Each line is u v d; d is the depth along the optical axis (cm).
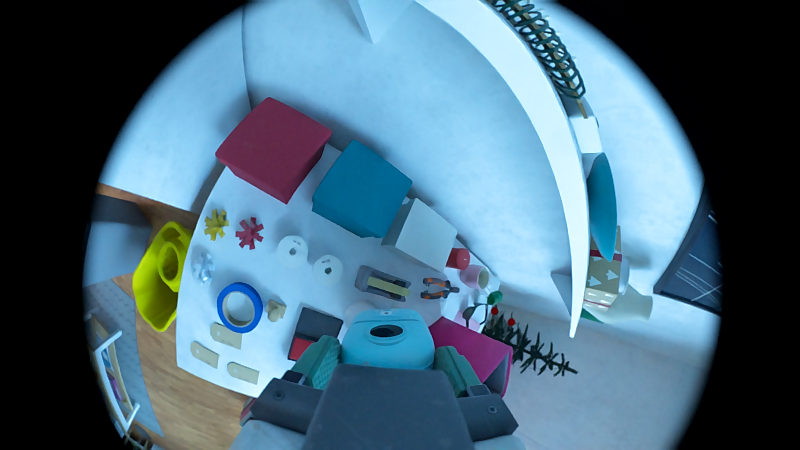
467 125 19.4
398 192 32.0
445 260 46.3
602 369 56.5
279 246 31.0
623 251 18.2
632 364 38.6
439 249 44.5
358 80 15.6
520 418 86.5
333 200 26.2
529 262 51.4
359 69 13.3
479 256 70.0
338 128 28.8
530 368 99.2
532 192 25.4
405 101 18.7
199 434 51.2
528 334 111.0
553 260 41.3
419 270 53.6
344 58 11.1
